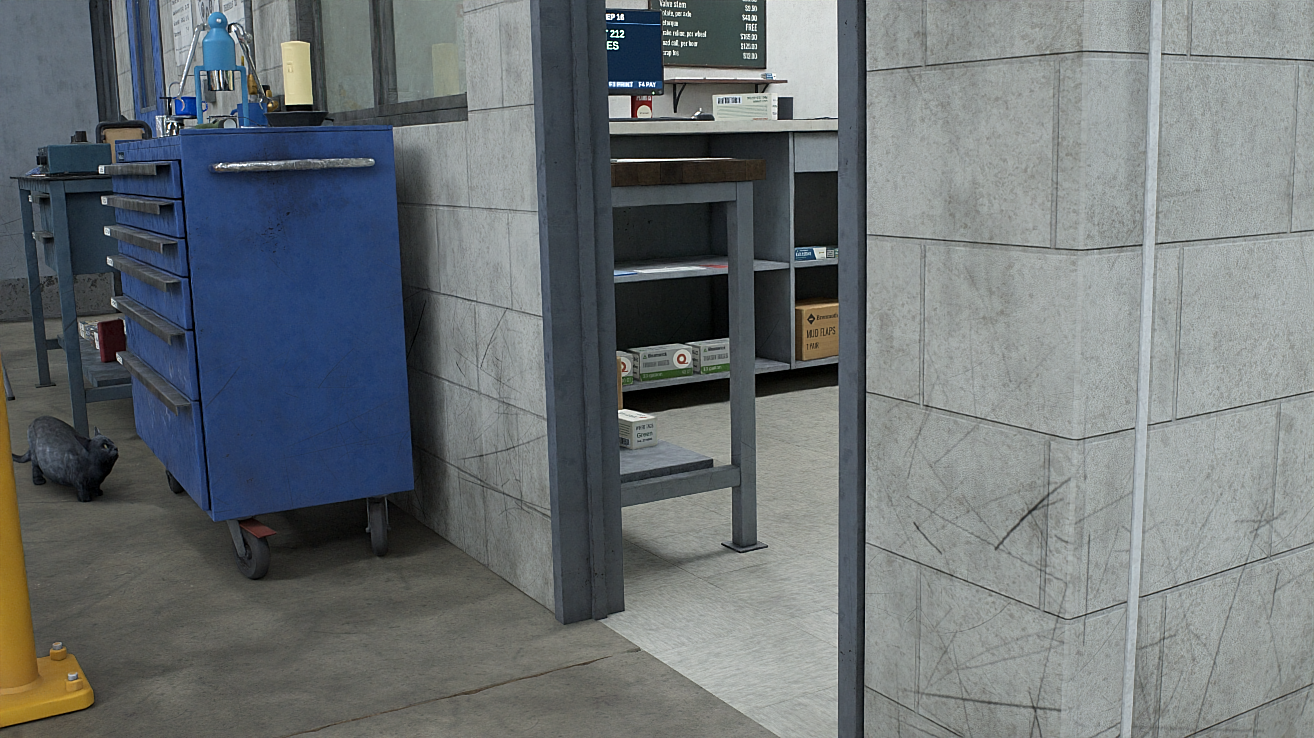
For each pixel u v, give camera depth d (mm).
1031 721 1443
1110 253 1331
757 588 2697
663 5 8214
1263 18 1412
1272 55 1430
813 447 3938
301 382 2795
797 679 2229
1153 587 1449
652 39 4761
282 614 2608
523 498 2643
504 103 2506
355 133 2779
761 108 4772
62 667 2266
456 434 2941
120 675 2308
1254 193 1446
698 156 5036
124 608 2658
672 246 5032
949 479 1520
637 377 4476
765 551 2942
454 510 3010
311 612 2616
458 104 2795
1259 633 1576
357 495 2898
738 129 4450
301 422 2808
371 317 2857
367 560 2947
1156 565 1446
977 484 1479
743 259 2843
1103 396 1357
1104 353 1348
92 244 4128
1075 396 1338
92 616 2614
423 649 2408
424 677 2277
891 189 1551
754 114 4786
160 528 3239
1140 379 1385
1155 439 1413
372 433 2896
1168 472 1433
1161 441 1419
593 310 2435
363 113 3473
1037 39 1325
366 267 2835
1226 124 1403
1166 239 1375
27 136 7517
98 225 4130
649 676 2260
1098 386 1351
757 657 2331
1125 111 1314
